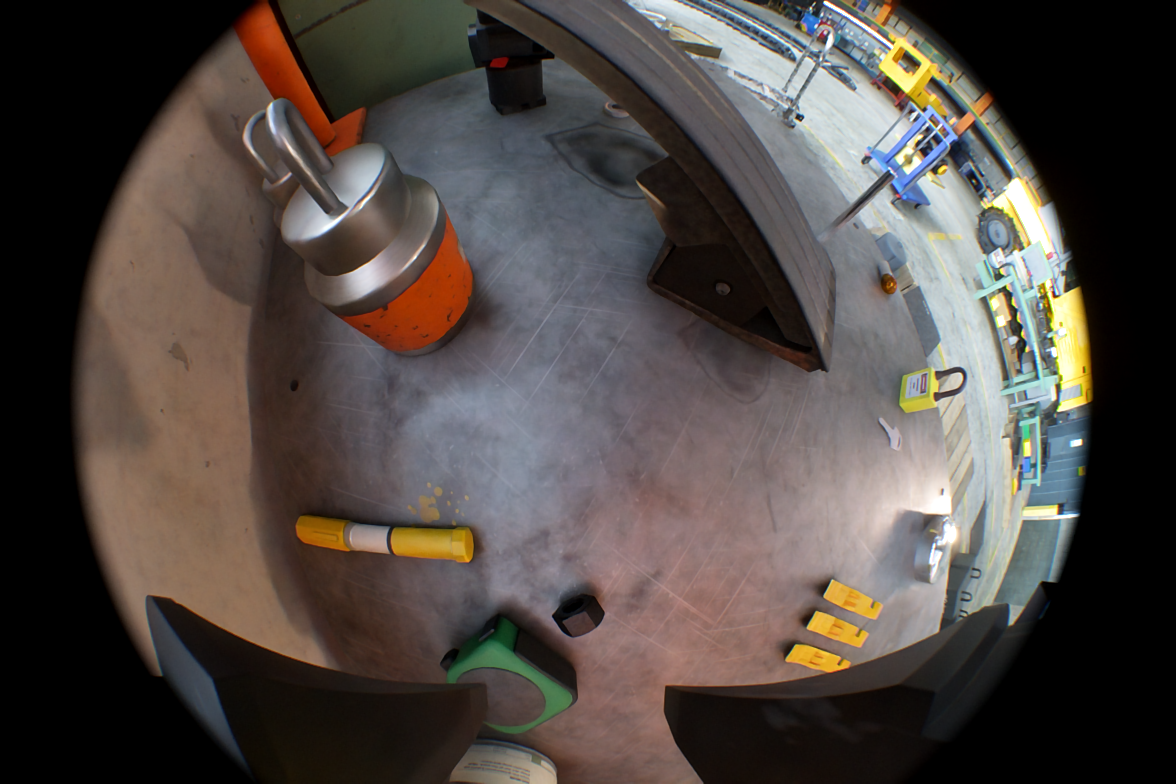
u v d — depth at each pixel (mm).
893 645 177
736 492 203
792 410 215
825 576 194
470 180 235
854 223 263
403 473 192
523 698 135
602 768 152
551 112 258
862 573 195
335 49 185
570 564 189
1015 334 1572
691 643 182
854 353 229
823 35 3279
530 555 189
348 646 162
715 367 217
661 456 204
